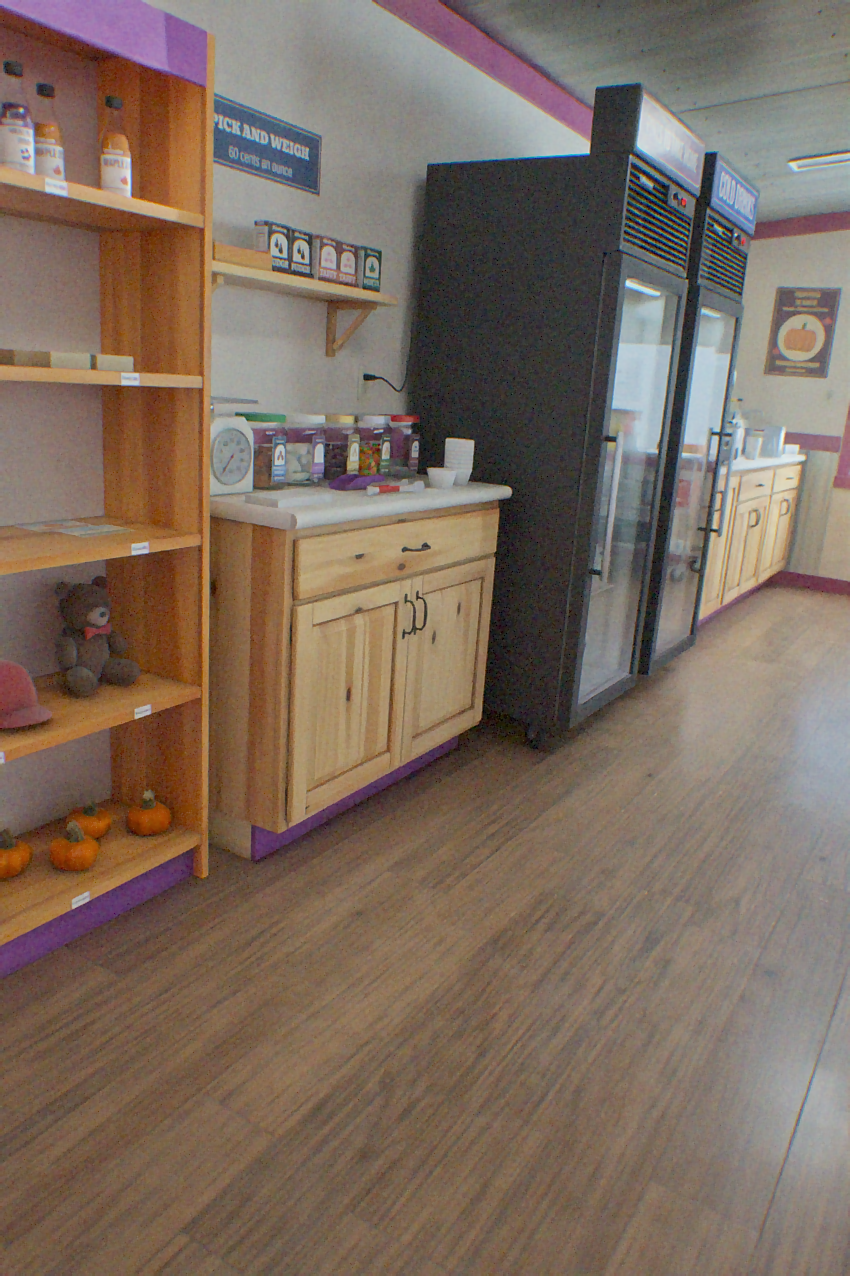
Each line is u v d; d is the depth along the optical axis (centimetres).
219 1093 161.5
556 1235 138.4
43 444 205.2
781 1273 134.2
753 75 363.2
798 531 650.9
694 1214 143.5
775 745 347.1
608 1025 186.3
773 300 631.1
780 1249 138.2
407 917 219.3
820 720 378.4
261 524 214.5
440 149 315.0
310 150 261.4
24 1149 146.6
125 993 185.5
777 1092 170.7
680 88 376.0
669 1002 194.7
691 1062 177.2
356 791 274.3
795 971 208.2
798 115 410.7
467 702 303.5
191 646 215.6
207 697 218.4
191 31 176.8
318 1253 132.8
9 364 178.0
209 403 200.5
